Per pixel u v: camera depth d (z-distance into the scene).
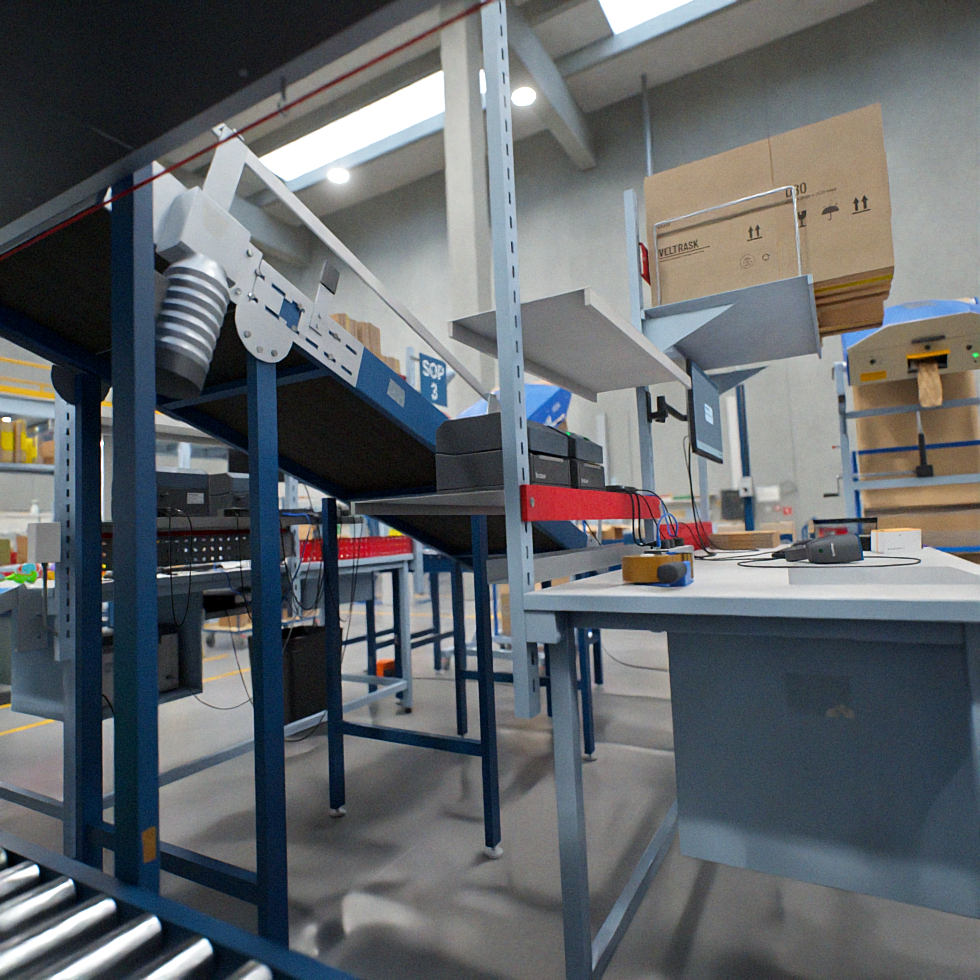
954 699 0.997
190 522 1.902
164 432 2.506
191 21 0.674
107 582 2.145
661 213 2.122
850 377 3.461
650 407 2.052
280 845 1.246
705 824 1.177
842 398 3.609
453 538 2.912
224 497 2.253
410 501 1.498
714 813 1.169
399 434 1.881
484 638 1.998
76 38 0.690
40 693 2.389
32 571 2.295
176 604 2.748
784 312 2.140
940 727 1.004
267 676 1.248
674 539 1.797
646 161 13.900
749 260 1.977
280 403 1.780
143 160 0.920
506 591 5.250
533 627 1.156
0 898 0.896
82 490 1.596
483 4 0.623
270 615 1.266
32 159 0.900
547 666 3.302
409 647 3.613
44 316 1.489
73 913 0.812
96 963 0.726
